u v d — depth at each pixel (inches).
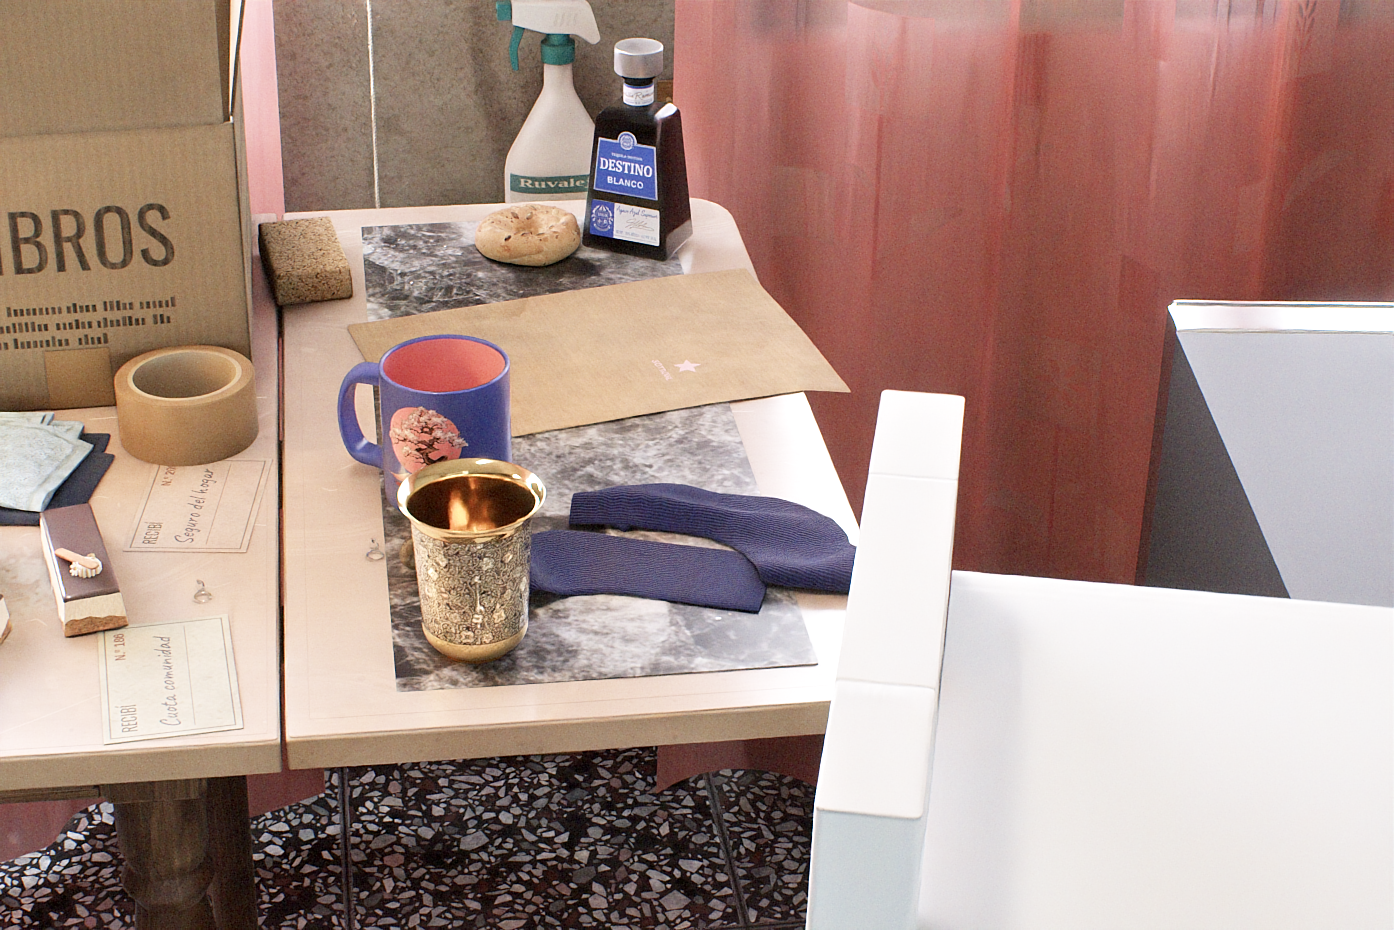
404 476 66.14
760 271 93.92
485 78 94.09
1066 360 98.47
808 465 69.73
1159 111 90.37
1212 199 91.09
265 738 57.66
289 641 61.28
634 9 93.62
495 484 60.63
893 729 23.20
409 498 59.35
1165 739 27.24
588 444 70.44
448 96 94.22
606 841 101.98
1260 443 61.29
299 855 100.70
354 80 93.31
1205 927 24.41
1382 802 26.25
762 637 61.86
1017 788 26.41
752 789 105.29
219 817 89.99
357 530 66.04
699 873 100.25
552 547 65.24
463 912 97.78
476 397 64.91
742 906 98.45
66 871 99.32
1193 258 92.31
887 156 88.83
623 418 71.84
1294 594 55.09
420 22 92.57
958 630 29.12
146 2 65.40
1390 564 56.29
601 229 81.46
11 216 68.49
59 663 60.17
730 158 91.06
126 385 68.99
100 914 97.02
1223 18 98.64
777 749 104.42
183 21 65.96
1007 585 30.01
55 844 100.85
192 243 69.82
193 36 66.31
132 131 67.88
